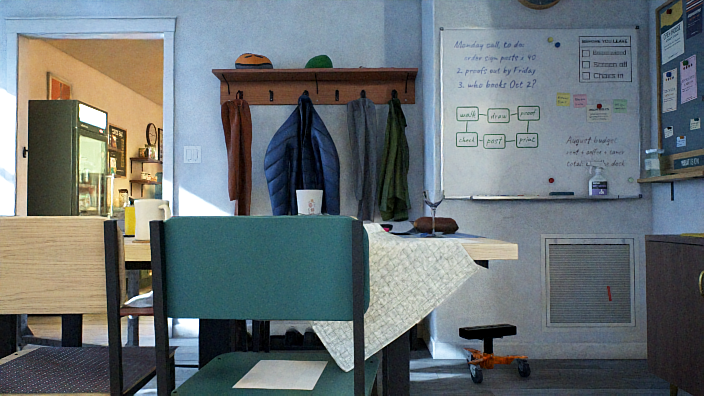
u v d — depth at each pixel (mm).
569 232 3358
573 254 3353
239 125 3861
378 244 1370
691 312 2218
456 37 3386
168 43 3990
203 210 3970
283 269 1114
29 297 1201
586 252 3363
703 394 2143
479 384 2830
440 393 2689
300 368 1385
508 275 3355
